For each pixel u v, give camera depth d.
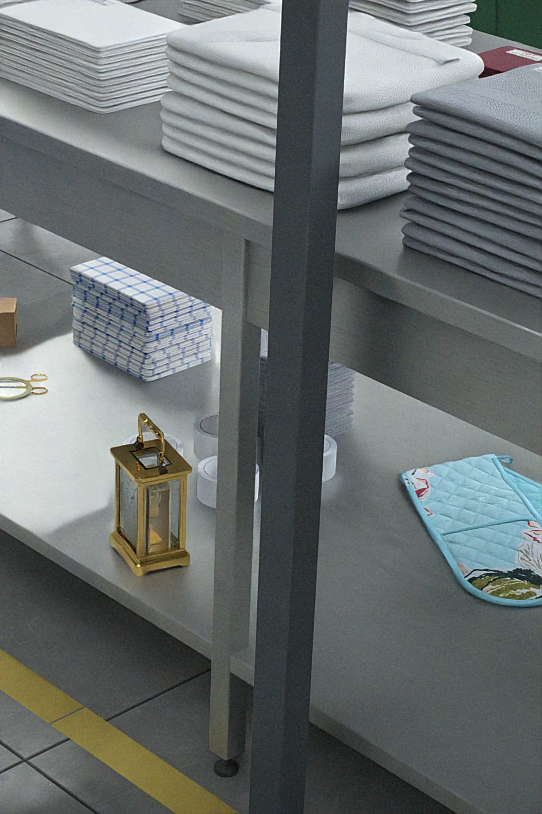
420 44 2.654
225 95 2.614
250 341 2.655
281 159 2.335
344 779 2.969
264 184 2.598
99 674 3.192
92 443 3.430
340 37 2.263
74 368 3.697
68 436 3.450
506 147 2.292
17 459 3.367
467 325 2.305
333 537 3.171
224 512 2.770
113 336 3.701
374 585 3.044
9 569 3.472
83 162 2.745
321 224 2.350
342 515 3.236
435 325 2.385
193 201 2.598
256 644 2.635
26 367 3.693
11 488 3.275
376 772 2.987
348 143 2.506
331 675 2.820
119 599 3.023
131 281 3.674
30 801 2.893
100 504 3.238
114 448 3.054
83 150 2.737
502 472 3.358
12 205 2.949
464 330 2.312
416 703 2.766
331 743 3.049
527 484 3.346
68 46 2.872
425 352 2.410
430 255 2.427
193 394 3.617
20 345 3.779
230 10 3.286
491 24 4.419
